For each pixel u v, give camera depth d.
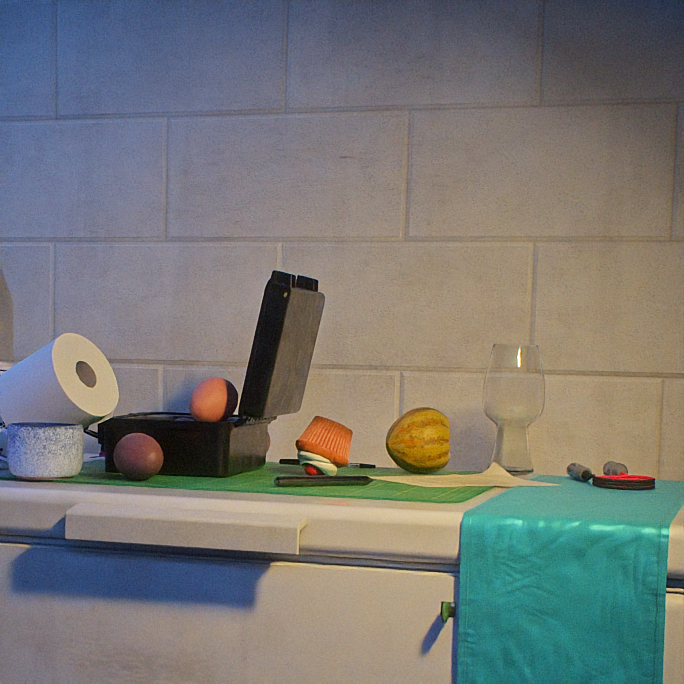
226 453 2.039
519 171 2.381
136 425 2.056
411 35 2.414
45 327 2.664
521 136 2.375
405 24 2.415
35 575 1.876
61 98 2.612
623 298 2.351
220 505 1.789
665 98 2.304
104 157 2.597
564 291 2.378
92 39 2.584
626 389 2.362
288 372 2.092
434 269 2.439
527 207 2.383
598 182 2.346
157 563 1.823
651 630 1.640
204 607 1.809
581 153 2.349
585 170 2.350
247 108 2.510
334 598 1.757
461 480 2.082
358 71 2.446
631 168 2.328
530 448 2.418
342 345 2.499
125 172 2.588
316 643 1.769
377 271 2.468
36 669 1.888
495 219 2.400
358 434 2.505
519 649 1.687
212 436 2.033
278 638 1.784
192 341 2.580
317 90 2.470
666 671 1.646
